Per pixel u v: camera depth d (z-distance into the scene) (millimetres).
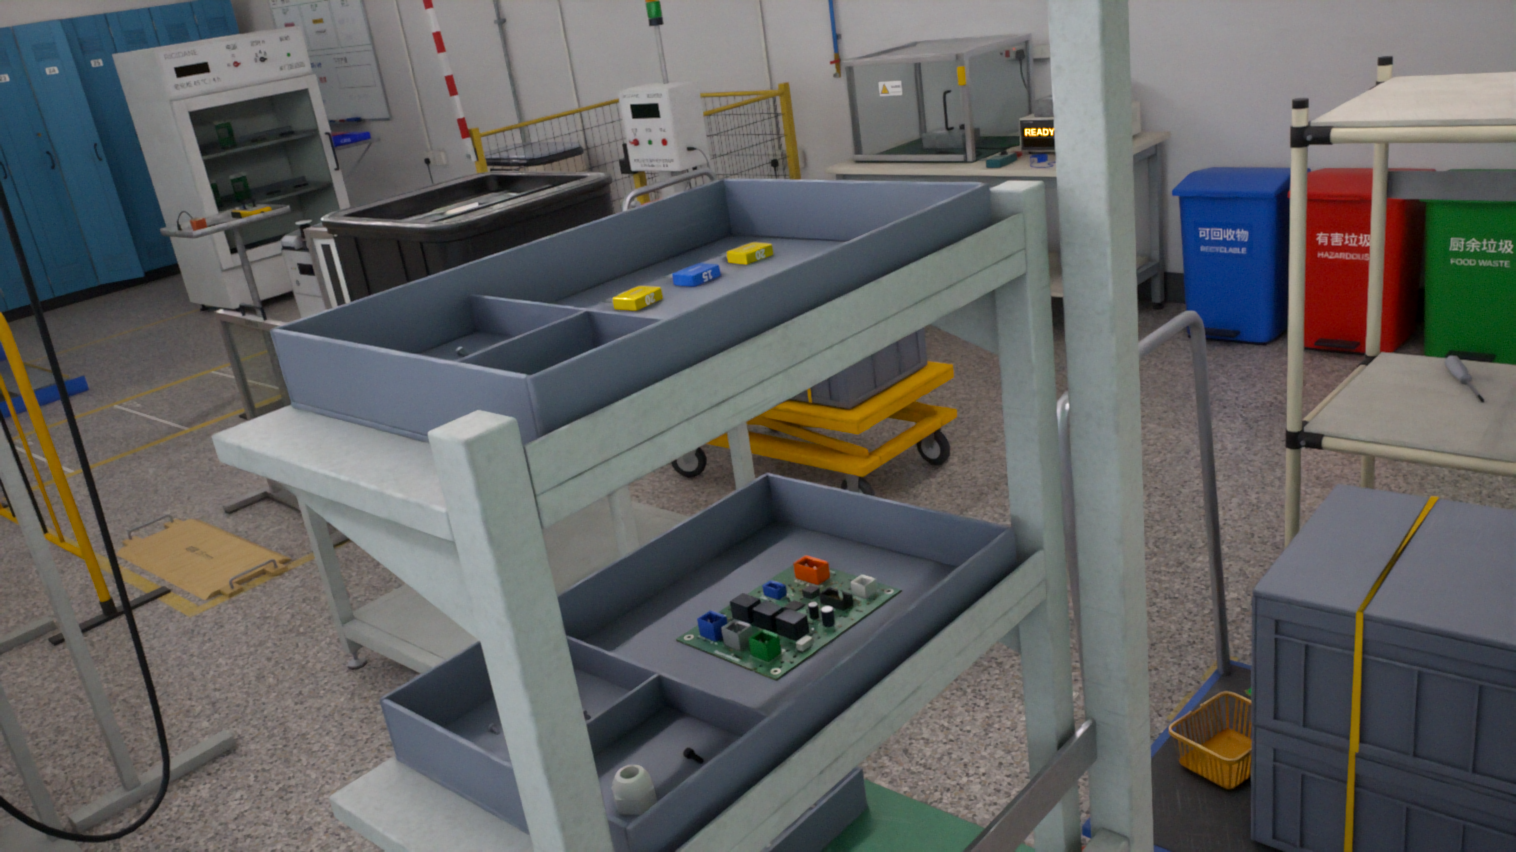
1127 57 851
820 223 955
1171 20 4844
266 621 3690
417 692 860
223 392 6023
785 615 927
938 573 988
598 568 3391
